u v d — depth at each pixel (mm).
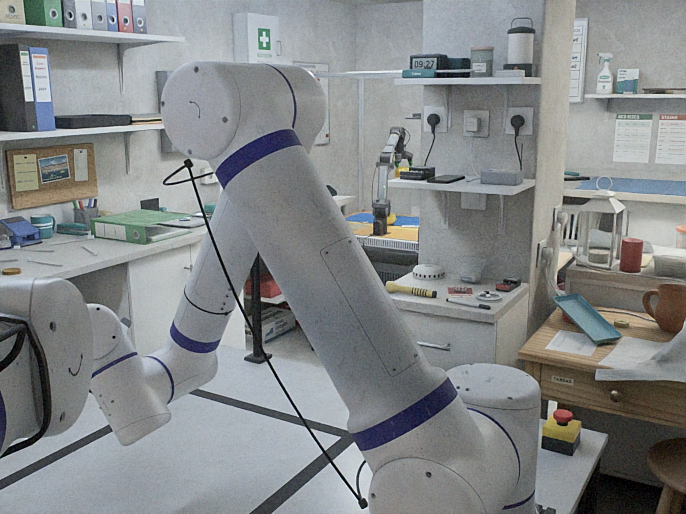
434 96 2314
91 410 1737
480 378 1098
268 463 1487
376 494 918
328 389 1848
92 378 1228
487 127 2238
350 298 928
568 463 1479
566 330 2139
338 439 1586
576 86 4476
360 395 927
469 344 2056
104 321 1210
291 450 1540
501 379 1094
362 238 3672
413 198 4565
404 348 936
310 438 1592
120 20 2905
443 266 2427
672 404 1816
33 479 1433
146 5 3407
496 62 2190
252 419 1684
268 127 957
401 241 3563
